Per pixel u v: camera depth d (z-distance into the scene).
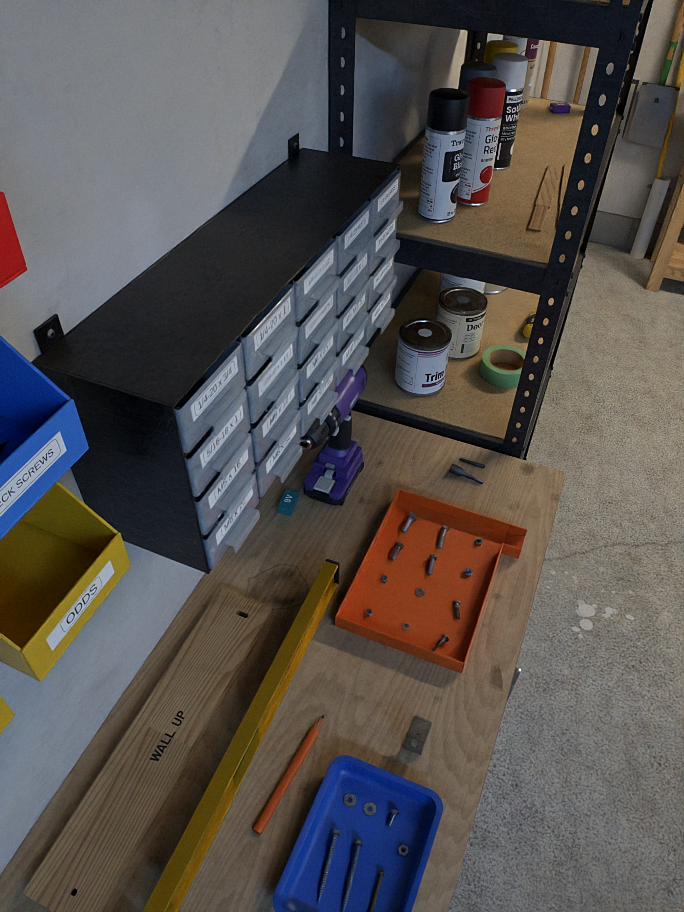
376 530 1.135
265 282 0.679
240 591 1.044
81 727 0.839
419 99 1.385
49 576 0.490
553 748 1.777
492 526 1.131
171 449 0.580
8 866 0.759
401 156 1.338
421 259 1.098
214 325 0.623
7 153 0.492
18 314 0.552
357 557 1.094
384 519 1.116
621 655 1.977
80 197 0.578
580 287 3.481
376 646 0.980
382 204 0.874
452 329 1.426
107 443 0.615
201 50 0.670
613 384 2.903
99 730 0.881
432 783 0.841
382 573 1.069
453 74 1.571
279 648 0.975
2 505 0.355
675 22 2.961
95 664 0.830
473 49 1.634
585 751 1.772
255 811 0.814
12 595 0.477
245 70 0.756
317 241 0.743
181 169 0.702
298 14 0.826
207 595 1.037
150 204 0.672
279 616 1.013
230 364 0.605
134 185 0.640
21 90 0.486
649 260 3.714
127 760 0.836
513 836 1.619
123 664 0.899
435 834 0.775
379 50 1.106
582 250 1.861
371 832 0.795
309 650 0.973
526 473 1.235
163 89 0.636
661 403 2.818
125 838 0.770
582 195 0.927
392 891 0.750
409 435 1.303
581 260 1.820
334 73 0.949
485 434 1.312
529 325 1.531
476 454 1.269
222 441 0.636
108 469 0.645
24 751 0.735
